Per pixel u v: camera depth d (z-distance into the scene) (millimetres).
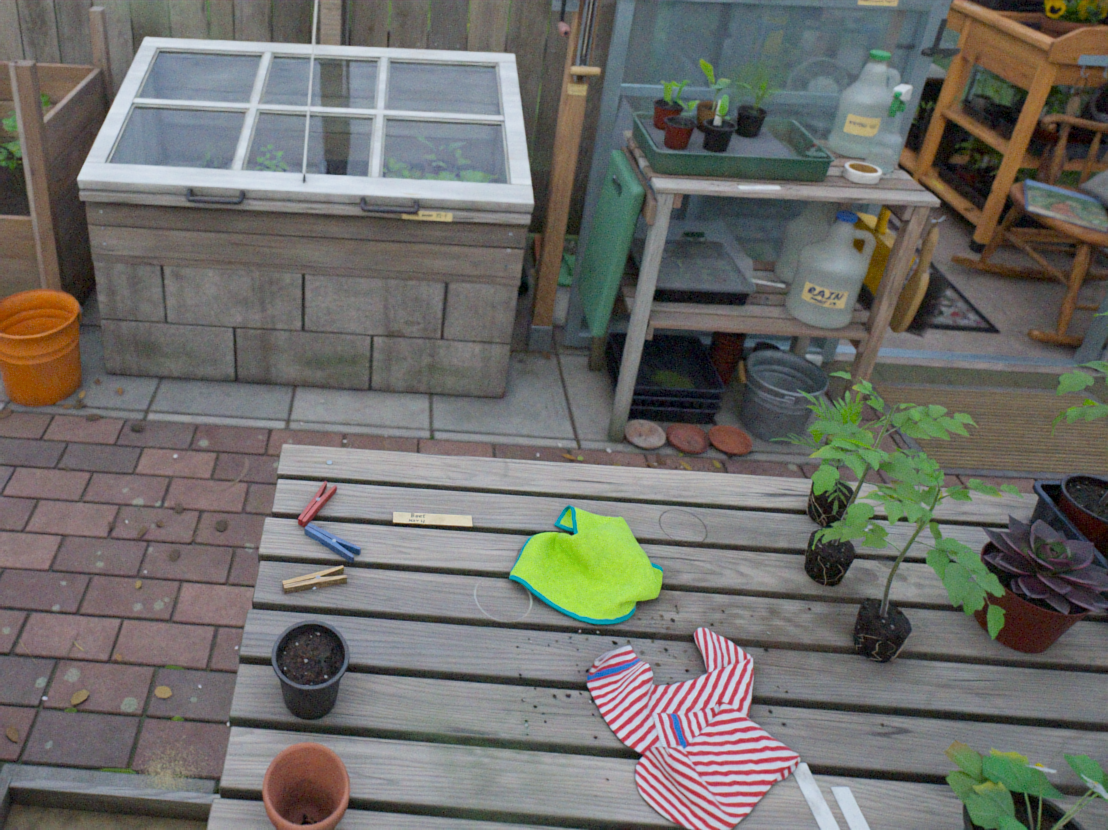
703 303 2365
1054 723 918
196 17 3199
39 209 2620
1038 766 731
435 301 2486
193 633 1894
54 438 2421
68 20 3235
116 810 1529
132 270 2505
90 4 3203
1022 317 3104
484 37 3163
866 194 2107
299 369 2619
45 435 2431
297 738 875
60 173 2735
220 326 2576
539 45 3163
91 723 1711
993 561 979
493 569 1067
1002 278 3344
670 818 815
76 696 1754
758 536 1124
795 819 820
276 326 2556
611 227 2316
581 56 2409
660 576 1055
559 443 2454
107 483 2277
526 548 1078
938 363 2845
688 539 1117
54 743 1675
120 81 3327
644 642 983
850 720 908
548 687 945
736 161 2146
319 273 2469
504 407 2592
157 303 2549
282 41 3218
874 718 911
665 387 2484
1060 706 928
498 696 921
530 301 3112
